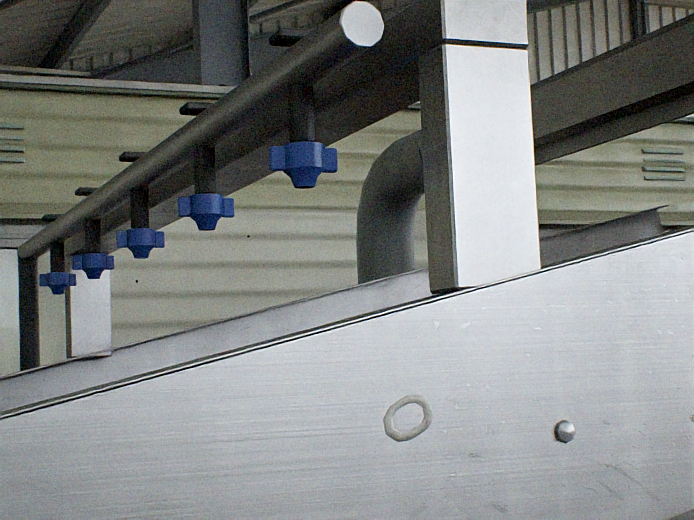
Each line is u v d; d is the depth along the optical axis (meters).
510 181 0.630
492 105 0.630
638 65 1.286
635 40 1.289
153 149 0.981
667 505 0.645
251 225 4.266
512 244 0.626
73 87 4.051
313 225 4.356
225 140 0.946
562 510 0.620
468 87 0.626
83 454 0.531
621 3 18.855
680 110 1.300
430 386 0.599
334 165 0.721
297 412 0.571
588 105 1.377
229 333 1.606
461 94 0.624
